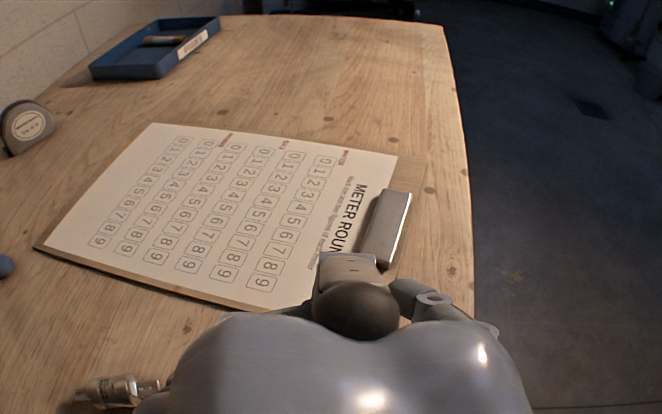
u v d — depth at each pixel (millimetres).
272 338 77
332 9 2898
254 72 550
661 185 1630
